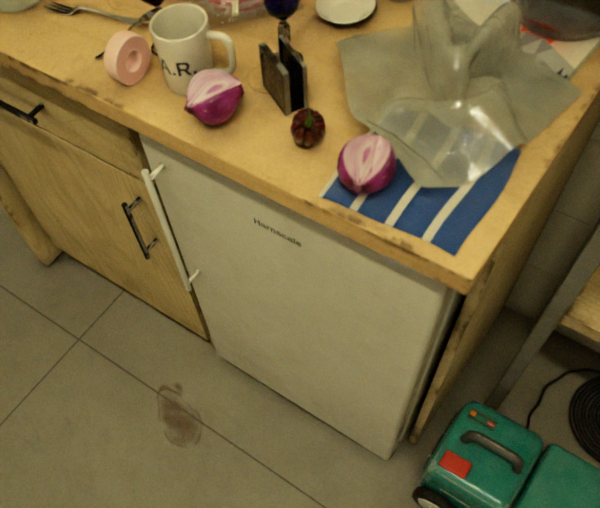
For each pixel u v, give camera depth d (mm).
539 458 1313
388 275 824
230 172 827
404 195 753
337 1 926
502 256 850
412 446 1526
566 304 1073
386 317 917
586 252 952
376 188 726
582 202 1251
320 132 770
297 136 770
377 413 1253
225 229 1017
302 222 852
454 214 733
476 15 886
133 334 1757
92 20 976
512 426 1312
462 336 1001
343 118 823
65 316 1809
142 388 1676
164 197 1066
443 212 736
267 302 1149
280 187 782
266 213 893
